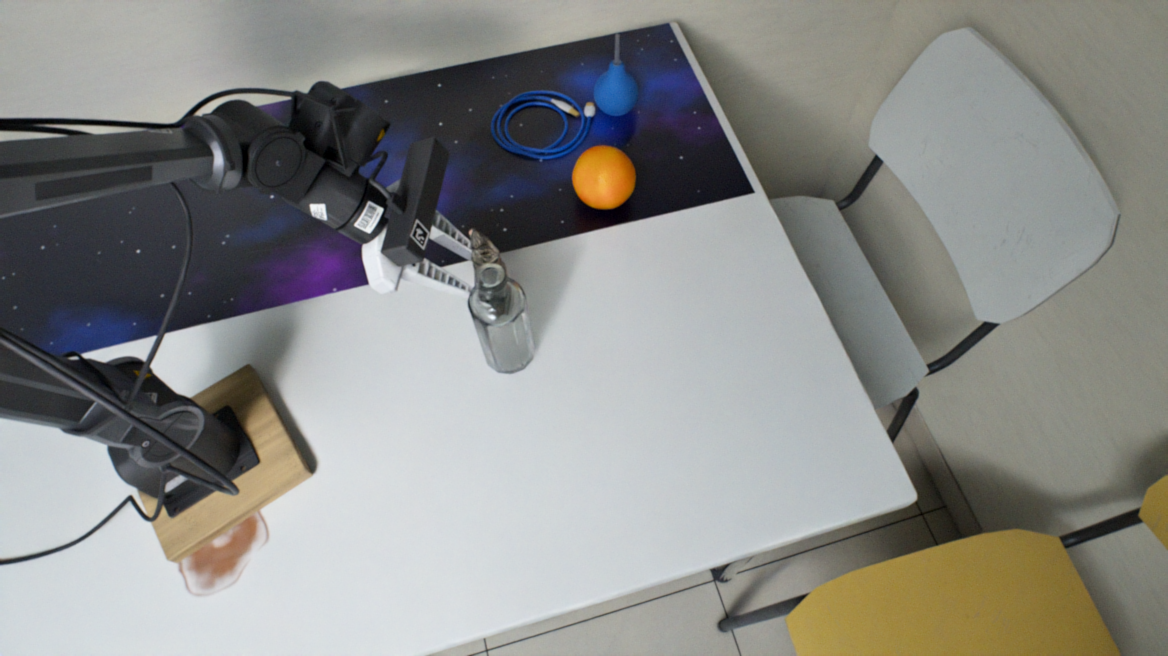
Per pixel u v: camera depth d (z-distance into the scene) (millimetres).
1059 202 856
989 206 950
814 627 911
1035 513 1170
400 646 641
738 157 925
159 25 868
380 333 799
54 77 884
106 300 818
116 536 689
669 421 747
